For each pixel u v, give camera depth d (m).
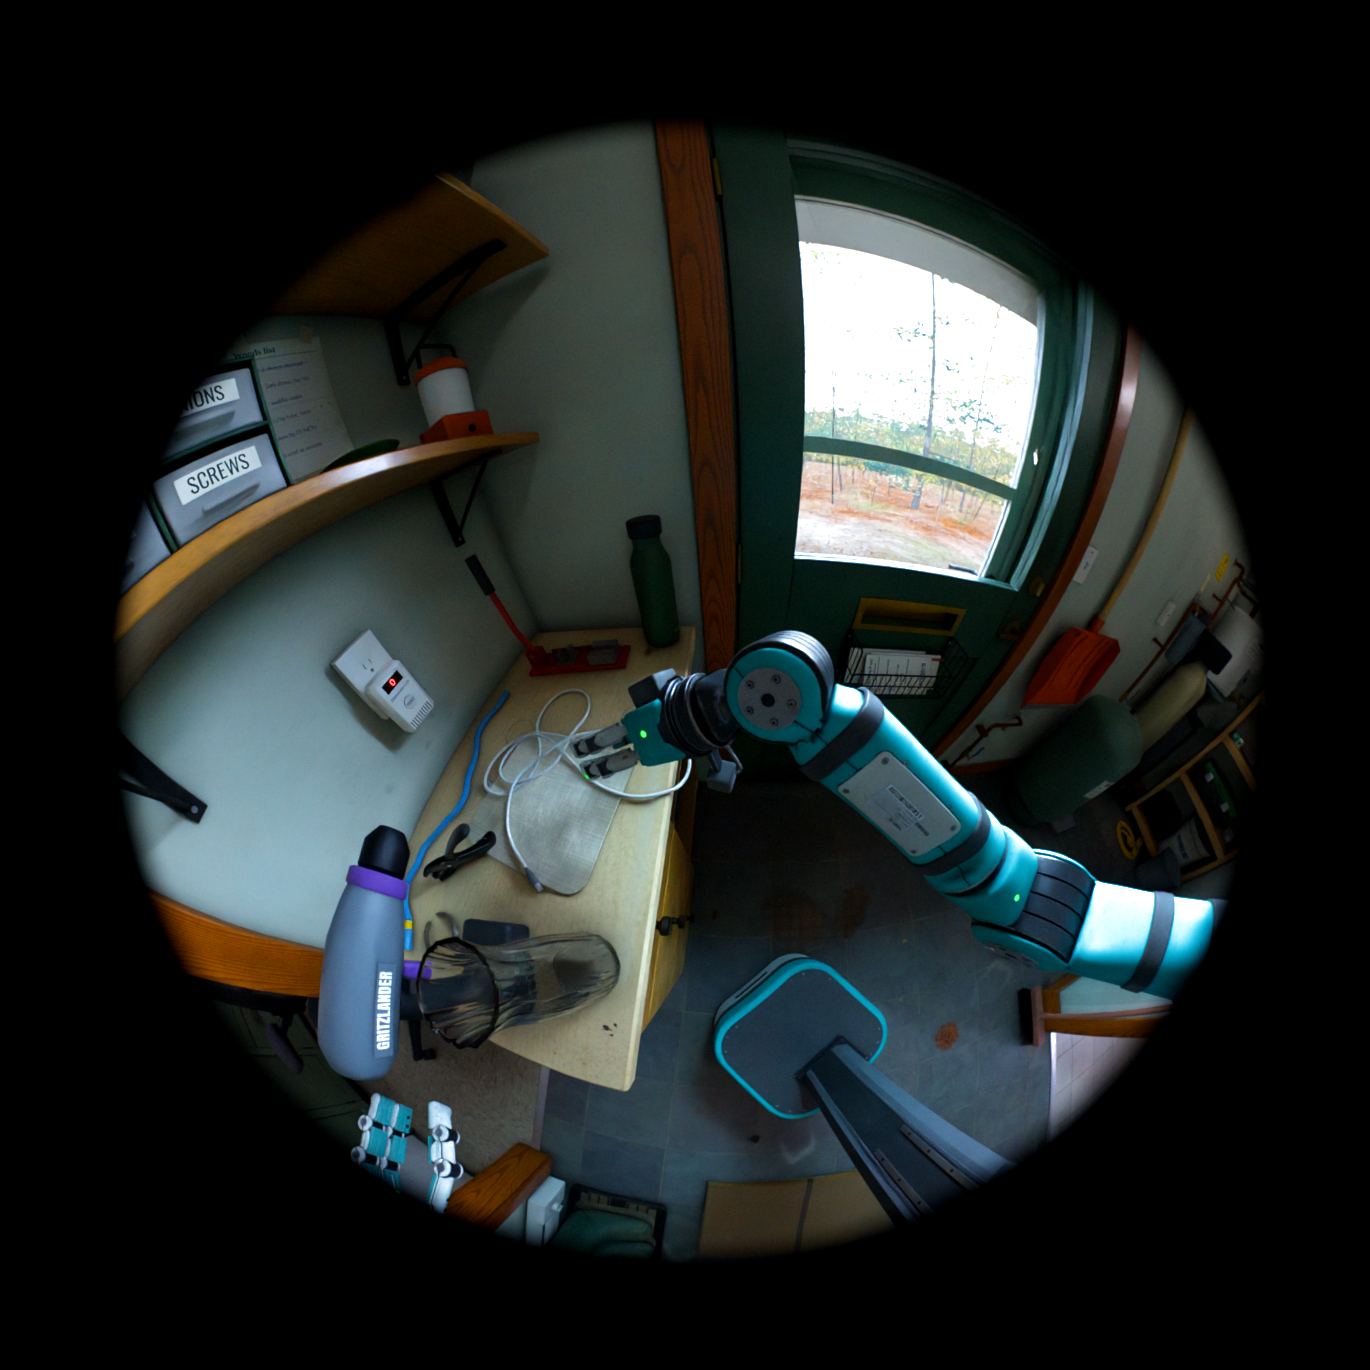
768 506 0.459
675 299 0.199
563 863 0.304
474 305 0.150
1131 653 0.387
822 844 1.047
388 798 0.292
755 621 0.653
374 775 0.274
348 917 0.077
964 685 0.708
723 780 0.244
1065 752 0.620
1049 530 0.312
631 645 0.618
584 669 0.562
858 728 0.142
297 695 0.162
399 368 0.151
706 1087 0.424
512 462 0.405
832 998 0.486
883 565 0.504
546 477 0.434
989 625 0.540
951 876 0.126
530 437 0.334
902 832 0.142
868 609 0.634
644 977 0.219
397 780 0.314
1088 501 0.207
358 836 0.226
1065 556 0.326
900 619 0.622
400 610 0.321
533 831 0.334
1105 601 0.338
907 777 0.135
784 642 0.152
